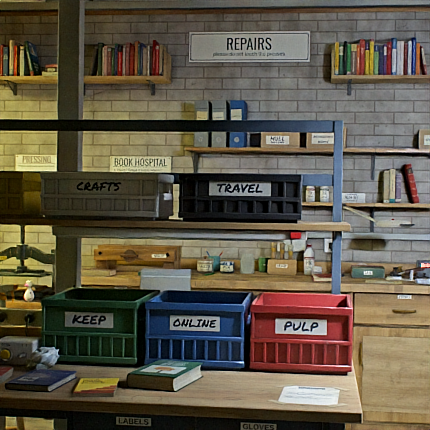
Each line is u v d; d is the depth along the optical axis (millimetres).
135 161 5869
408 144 5659
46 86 5946
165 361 2523
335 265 2917
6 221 2752
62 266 3083
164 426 2217
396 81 5579
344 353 2555
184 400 2214
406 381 4972
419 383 4963
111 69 5701
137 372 2358
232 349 2597
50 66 5740
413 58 5463
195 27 5819
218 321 2600
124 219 2737
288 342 2569
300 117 5741
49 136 5947
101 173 2734
